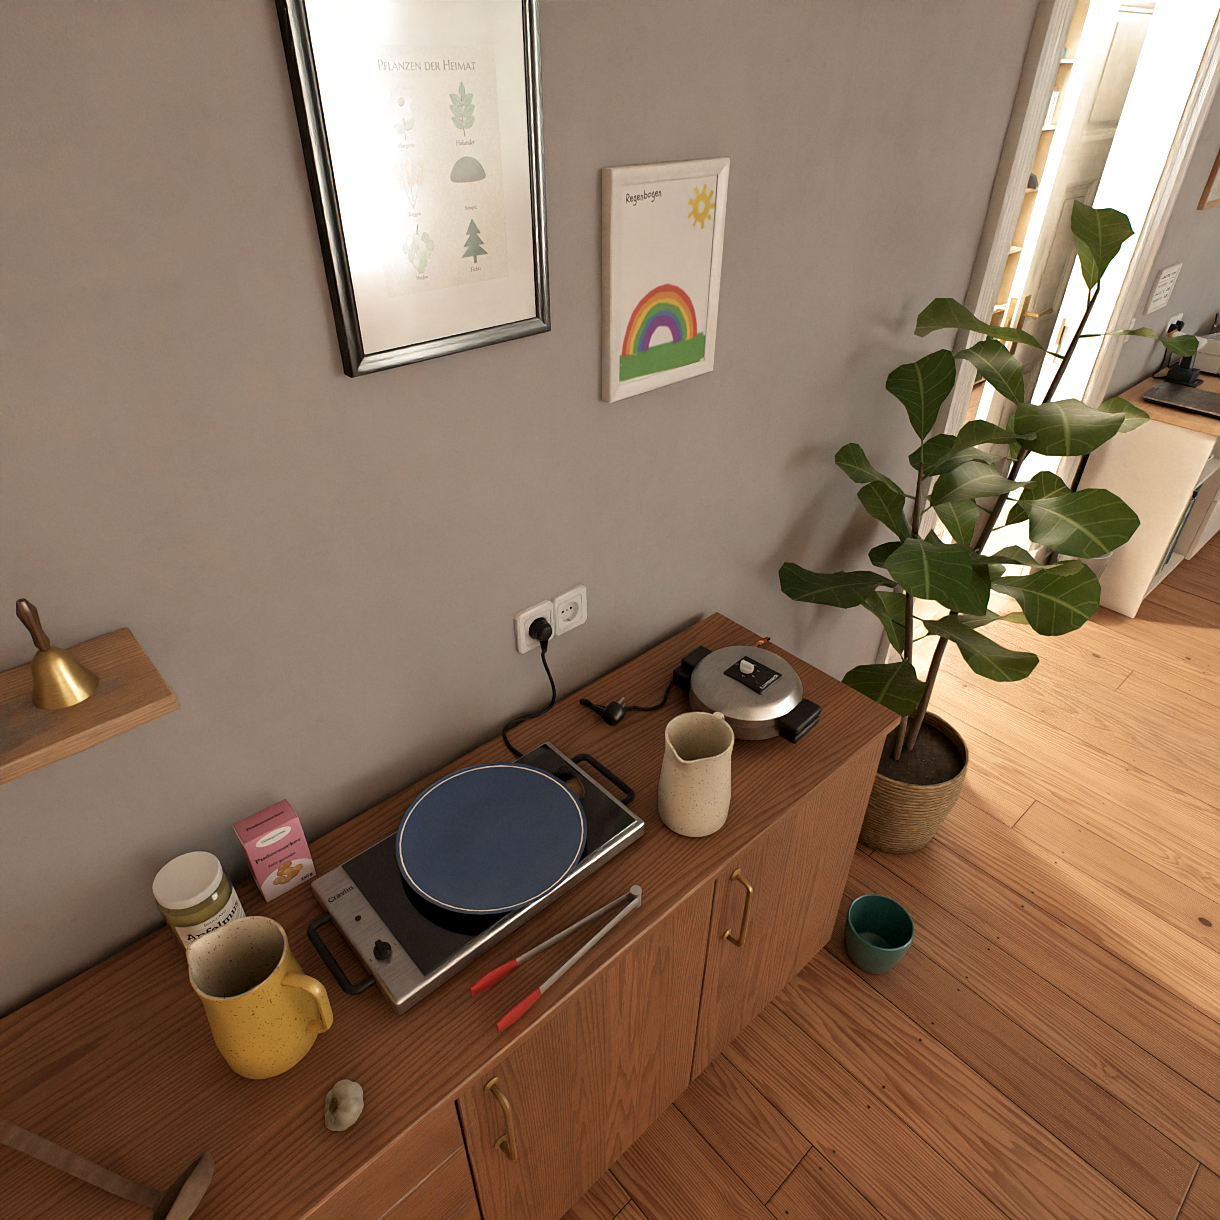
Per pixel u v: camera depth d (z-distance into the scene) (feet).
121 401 2.636
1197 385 10.048
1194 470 9.326
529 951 3.378
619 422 4.258
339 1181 2.748
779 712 4.378
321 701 3.716
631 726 4.627
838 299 5.130
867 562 7.160
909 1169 5.257
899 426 6.453
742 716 4.355
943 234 5.653
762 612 6.235
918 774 7.001
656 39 3.414
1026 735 8.646
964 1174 5.235
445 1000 3.277
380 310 3.052
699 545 5.258
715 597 5.670
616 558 4.732
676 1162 5.283
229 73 2.454
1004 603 10.748
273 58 2.514
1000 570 6.569
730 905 4.240
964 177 5.520
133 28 2.259
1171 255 9.201
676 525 4.993
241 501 3.053
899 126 4.792
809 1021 6.062
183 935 3.242
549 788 3.968
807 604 6.707
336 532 3.388
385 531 3.553
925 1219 5.031
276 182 2.668
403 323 3.138
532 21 2.955
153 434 2.744
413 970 3.251
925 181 5.223
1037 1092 5.654
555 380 3.840
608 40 3.264
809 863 4.855
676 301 4.092
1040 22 5.263
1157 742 8.568
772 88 3.978
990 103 5.346
